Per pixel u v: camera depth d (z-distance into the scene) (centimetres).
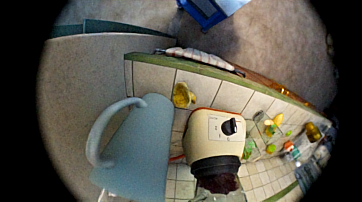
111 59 14.8
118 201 16.2
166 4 70.9
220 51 97.9
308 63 88.7
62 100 5.9
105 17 69.6
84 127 9.9
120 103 11.5
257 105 25.4
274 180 41.9
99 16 67.0
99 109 13.9
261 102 24.8
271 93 23.2
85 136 10.0
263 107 25.9
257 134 34.4
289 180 38.2
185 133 25.4
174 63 19.7
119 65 18.0
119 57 17.2
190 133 21.3
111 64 15.2
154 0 67.5
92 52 9.6
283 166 51.9
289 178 39.9
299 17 55.7
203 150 17.6
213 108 23.8
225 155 16.7
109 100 16.9
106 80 14.8
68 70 6.2
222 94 23.5
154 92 23.5
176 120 28.8
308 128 31.0
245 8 68.5
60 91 5.5
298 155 36.2
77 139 8.1
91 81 10.9
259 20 73.3
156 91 23.3
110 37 12.3
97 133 6.9
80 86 8.8
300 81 109.2
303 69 96.3
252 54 96.5
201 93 23.4
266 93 23.3
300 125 35.2
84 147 9.4
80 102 9.1
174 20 80.7
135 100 15.0
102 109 14.8
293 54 87.2
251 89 22.6
